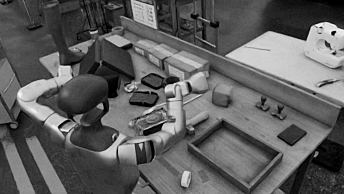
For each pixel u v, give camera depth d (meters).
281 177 0.935
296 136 1.069
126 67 1.575
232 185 0.929
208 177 0.967
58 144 0.843
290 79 1.602
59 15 1.571
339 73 1.607
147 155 0.750
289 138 1.064
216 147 1.074
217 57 1.496
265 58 1.839
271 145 1.004
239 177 0.945
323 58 1.687
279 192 1.510
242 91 1.381
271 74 1.683
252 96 1.338
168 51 1.661
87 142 0.747
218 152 1.051
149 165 1.038
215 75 1.531
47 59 1.923
